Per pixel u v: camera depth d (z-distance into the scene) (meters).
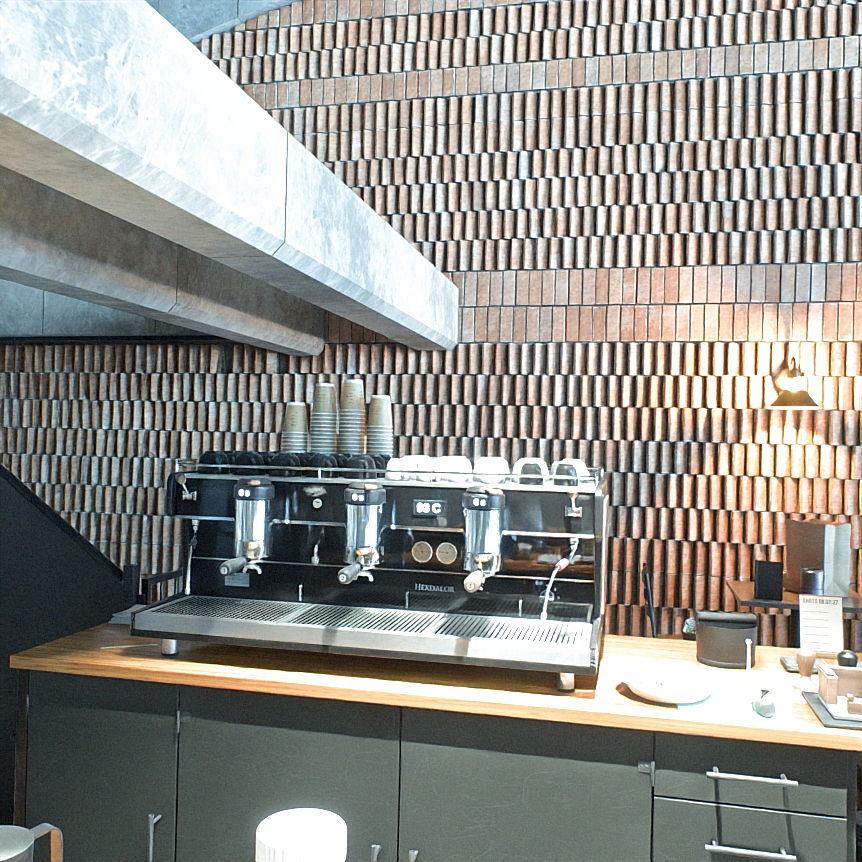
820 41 4.527
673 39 4.713
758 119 4.641
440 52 5.008
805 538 4.111
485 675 1.987
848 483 4.454
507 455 4.890
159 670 1.975
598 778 1.761
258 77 5.280
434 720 1.843
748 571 4.581
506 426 4.876
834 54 4.508
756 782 1.649
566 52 4.854
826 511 4.531
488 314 4.916
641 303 4.720
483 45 4.951
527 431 4.865
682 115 4.691
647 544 4.700
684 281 4.668
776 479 4.546
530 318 4.861
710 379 4.624
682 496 4.646
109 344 5.512
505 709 1.788
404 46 5.054
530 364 4.872
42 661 2.047
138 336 5.261
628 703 1.798
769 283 4.568
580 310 4.795
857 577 4.478
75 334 5.358
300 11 5.216
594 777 1.763
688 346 4.654
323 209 2.763
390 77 5.076
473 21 4.962
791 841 1.673
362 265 3.176
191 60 1.922
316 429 2.486
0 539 3.000
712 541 4.643
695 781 1.717
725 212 4.619
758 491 4.560
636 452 4.709
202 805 1.966
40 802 2.065
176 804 1.987
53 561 2.949
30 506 2.973
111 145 1.646
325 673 1.973
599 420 4.754
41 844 2.063
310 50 5.214
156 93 1.784
